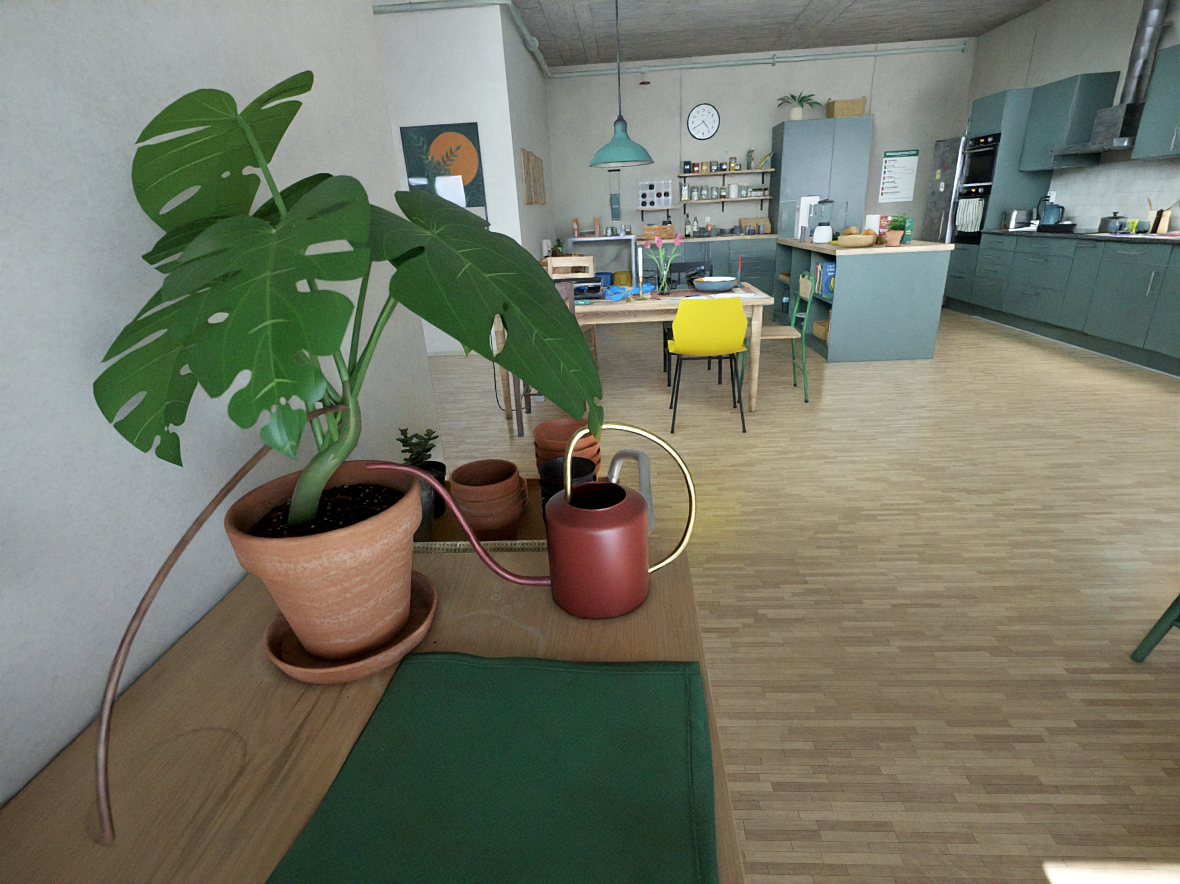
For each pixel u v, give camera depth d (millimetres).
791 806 1312
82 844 428
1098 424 3323
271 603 694
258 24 823
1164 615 1591
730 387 4367
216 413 717
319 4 991
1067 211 5695
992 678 1628
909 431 3369
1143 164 4845
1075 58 5552
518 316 502
